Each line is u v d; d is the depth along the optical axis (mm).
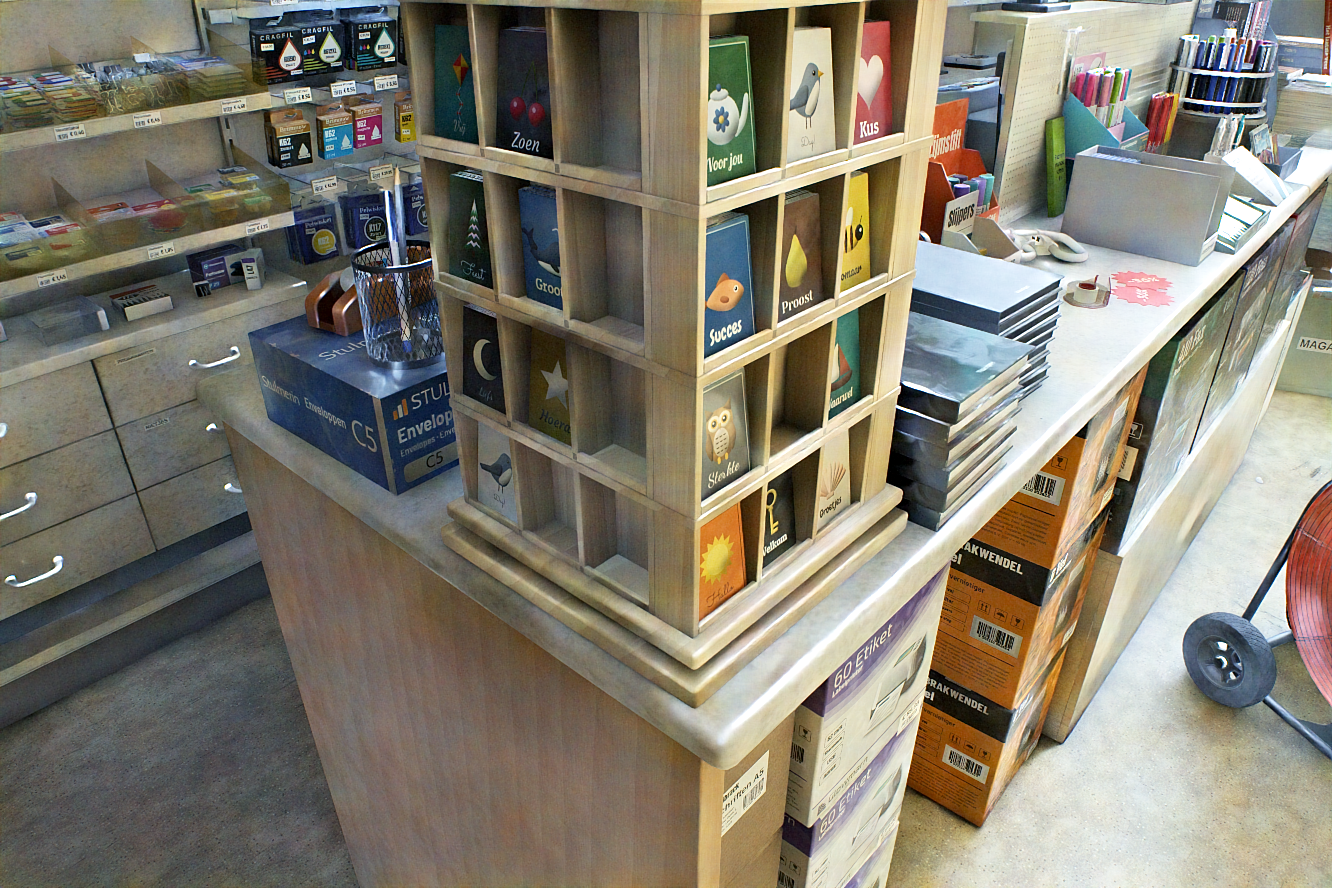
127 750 1857
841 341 636
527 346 627
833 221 556
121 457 1917
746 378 563
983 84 1964
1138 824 1674
